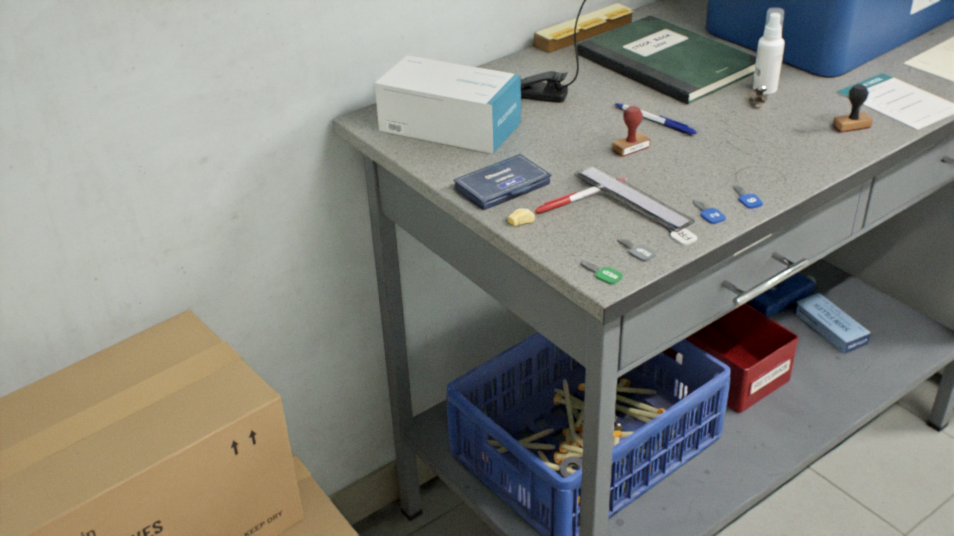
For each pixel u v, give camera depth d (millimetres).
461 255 1506
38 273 1431
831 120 1543
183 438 1317
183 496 1338
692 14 1870
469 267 1501
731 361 1919
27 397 1387
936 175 1655
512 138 1529
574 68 1709
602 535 1518
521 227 1342
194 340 1471
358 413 1961
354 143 1565
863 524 2049
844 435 1929
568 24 1787
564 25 1784
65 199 1406
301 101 1566
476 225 1368
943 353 2083
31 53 1291
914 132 1507
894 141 1488
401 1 1595
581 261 1279
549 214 1365
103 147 1405
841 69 1645
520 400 2012
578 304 1246
